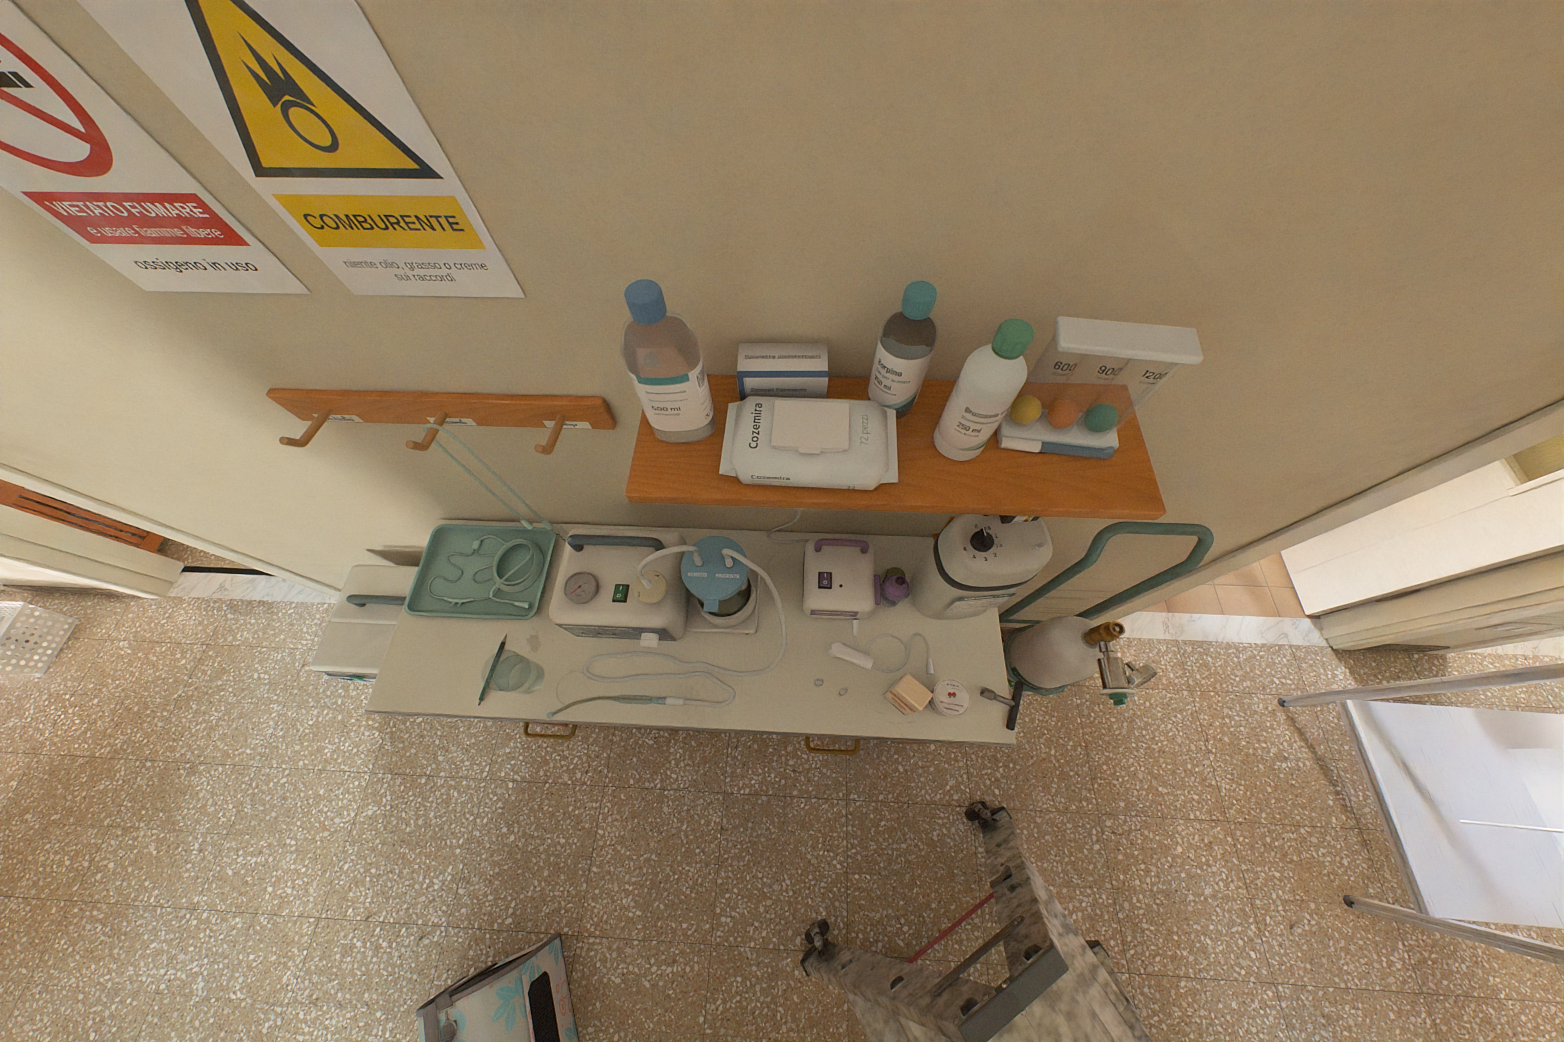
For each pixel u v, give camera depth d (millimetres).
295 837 1537
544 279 517
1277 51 328
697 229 459
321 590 1655
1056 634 984
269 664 1764
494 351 616
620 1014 1345
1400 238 435
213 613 1848
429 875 1488
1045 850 1484
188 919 1454
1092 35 325
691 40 337
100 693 1733
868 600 891
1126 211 426
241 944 1427
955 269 483
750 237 464
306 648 1785
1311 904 1416
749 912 1434
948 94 357
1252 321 521
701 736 1636
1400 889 1427
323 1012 1359
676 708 910
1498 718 1401
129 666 1771
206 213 465
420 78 364
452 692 930
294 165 422
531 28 336
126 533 1844
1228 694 1658
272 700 1711
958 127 376
